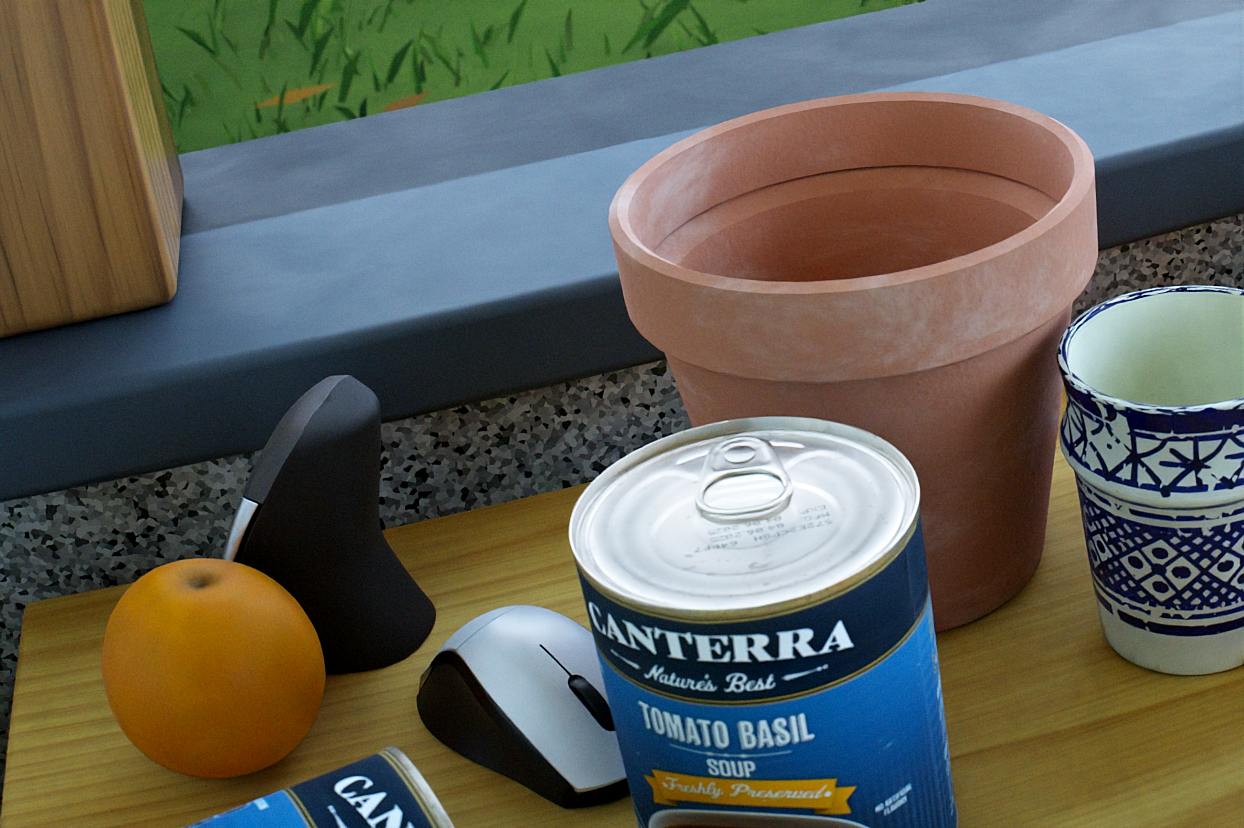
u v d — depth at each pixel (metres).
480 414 0.683
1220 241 0.769
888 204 0.640
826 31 0.906
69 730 0.545
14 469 0.609
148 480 0.647
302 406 0.564
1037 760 0.506
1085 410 0.515
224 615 0.505
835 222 0.641
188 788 0.517
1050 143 0.596
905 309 0.505
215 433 0.630
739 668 0.416
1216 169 0.735
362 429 0.560
